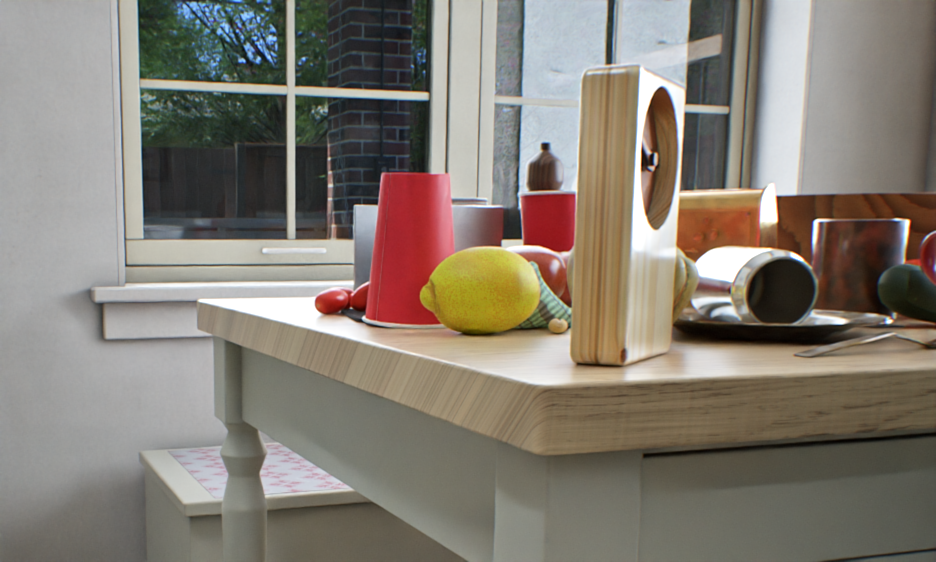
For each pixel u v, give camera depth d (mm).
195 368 1987
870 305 999
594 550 626
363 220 1285
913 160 2435
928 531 734
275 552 1618
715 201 1051
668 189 712
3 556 1931
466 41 2209
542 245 1273
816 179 2359
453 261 862
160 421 1982
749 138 2464
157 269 2085
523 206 1287
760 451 678
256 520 1393
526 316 873
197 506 1555
